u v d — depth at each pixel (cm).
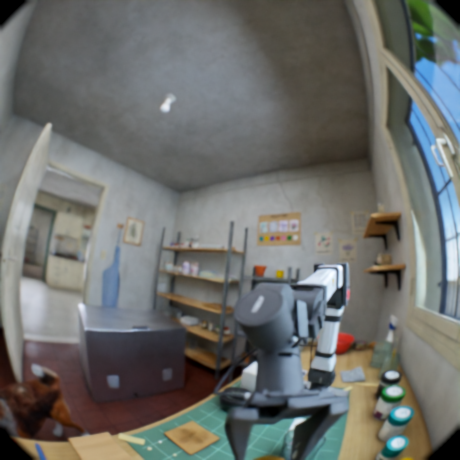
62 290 337.0
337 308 40.0
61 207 395.1
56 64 59.0
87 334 86.9
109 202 211.9
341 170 174.5
